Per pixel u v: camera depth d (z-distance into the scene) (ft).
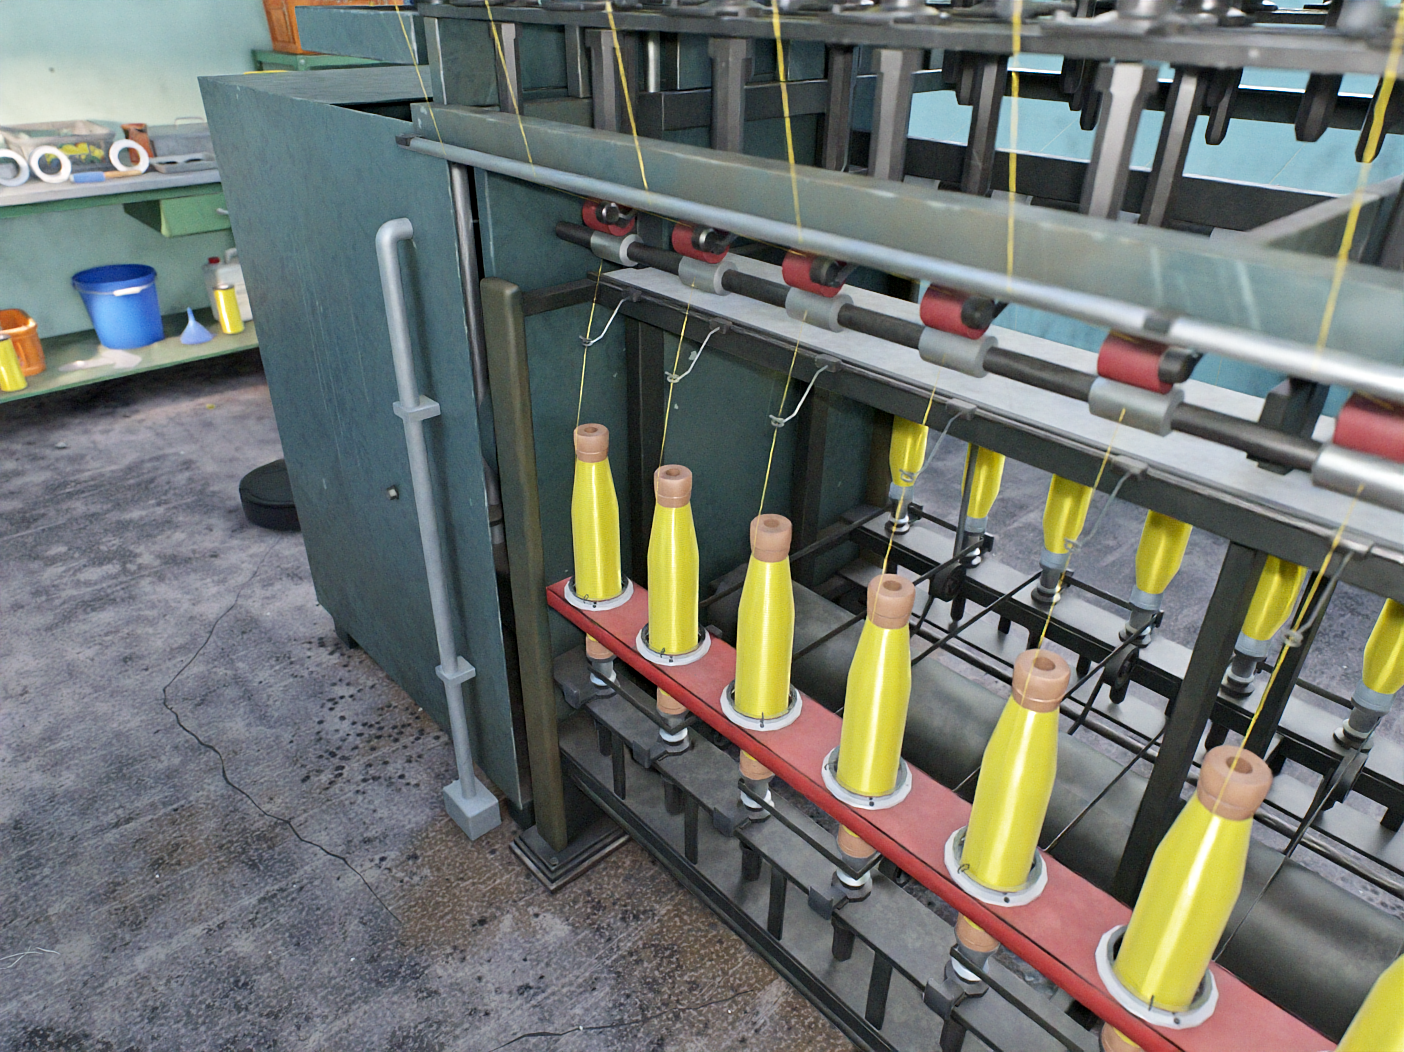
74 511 9.392
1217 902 2.546
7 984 4.994
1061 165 4.290
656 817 4.821
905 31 2.030
